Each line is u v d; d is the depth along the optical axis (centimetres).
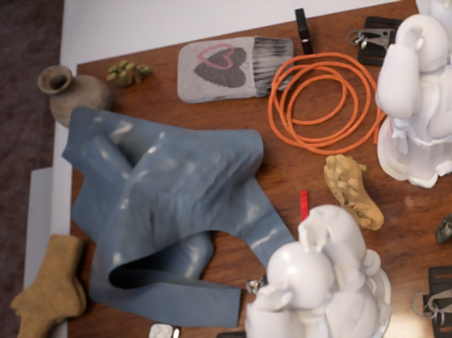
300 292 32.4
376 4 68.9
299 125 61.1
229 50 63.4
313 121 60.7
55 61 168.1
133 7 69.4
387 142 57.2
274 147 59.9
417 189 57.5
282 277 32.4
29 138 155.5
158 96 63.1
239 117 61.7
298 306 33.6
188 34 67.2
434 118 46.4
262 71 61.9
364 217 49.0
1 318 132.5
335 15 68.1
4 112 159.7
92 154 52.4
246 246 55.0
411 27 37.8
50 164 151.7
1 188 148.5
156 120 61.6
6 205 146.2
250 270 53.9
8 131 156.7
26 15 176.5
